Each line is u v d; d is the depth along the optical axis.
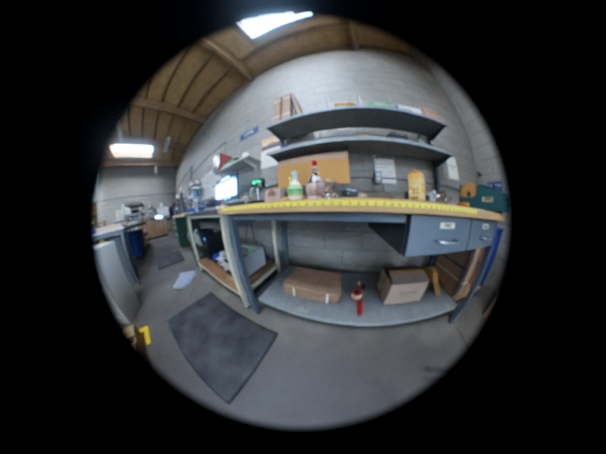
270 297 0.720
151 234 1.967
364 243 0.971
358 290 0.675
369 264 0.977
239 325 0.520
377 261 0.941
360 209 0.269
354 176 0.890
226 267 0.931
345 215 0.338
